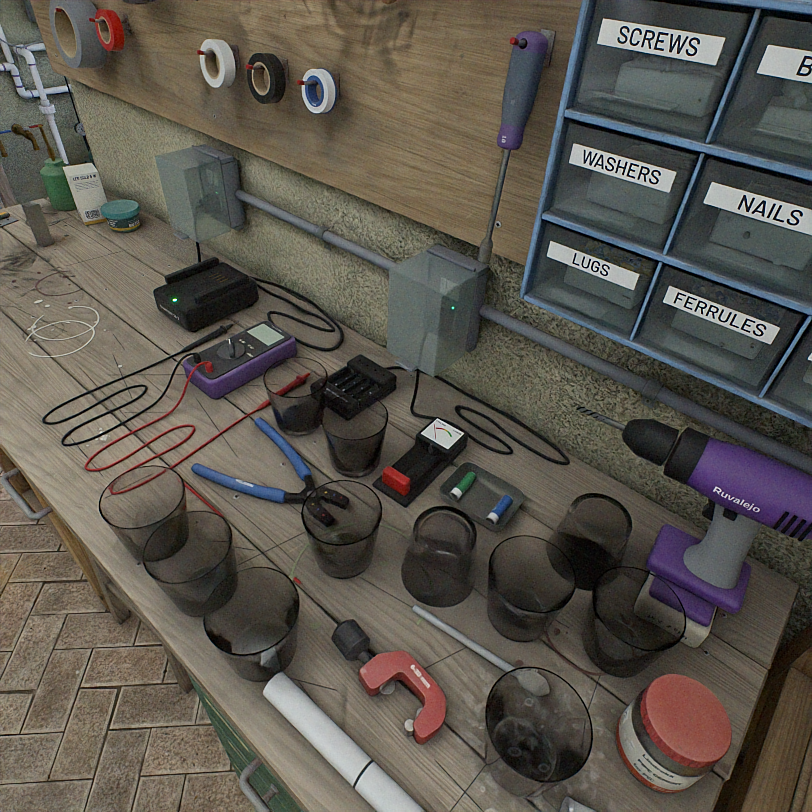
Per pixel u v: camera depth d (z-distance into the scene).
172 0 0.902
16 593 1.585
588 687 0.590
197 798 1.249
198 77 0.953
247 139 0.946
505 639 0.624
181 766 1.293
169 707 1.384
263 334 0.962
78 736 1.328
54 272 1.158
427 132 0.703
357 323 1.060
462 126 0.666
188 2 0.879
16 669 1.433
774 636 0.641
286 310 1.092
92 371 0.931
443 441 0.805
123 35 0.992
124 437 0.821
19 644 1.480
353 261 0.981
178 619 0.623
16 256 1.198
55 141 2.702
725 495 0.531
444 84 0.655
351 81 0.743
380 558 0.693
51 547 1.699
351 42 0.713
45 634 1.502
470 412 0.899
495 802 0.510
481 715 0.564
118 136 1.325
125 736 1.333
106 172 1.469
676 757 0.472
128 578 0.657
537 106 0.596
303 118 0.835
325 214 0.970
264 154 0.936
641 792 0.521
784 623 0.654
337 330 1.051
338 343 1.011
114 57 1.097
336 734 0.523
